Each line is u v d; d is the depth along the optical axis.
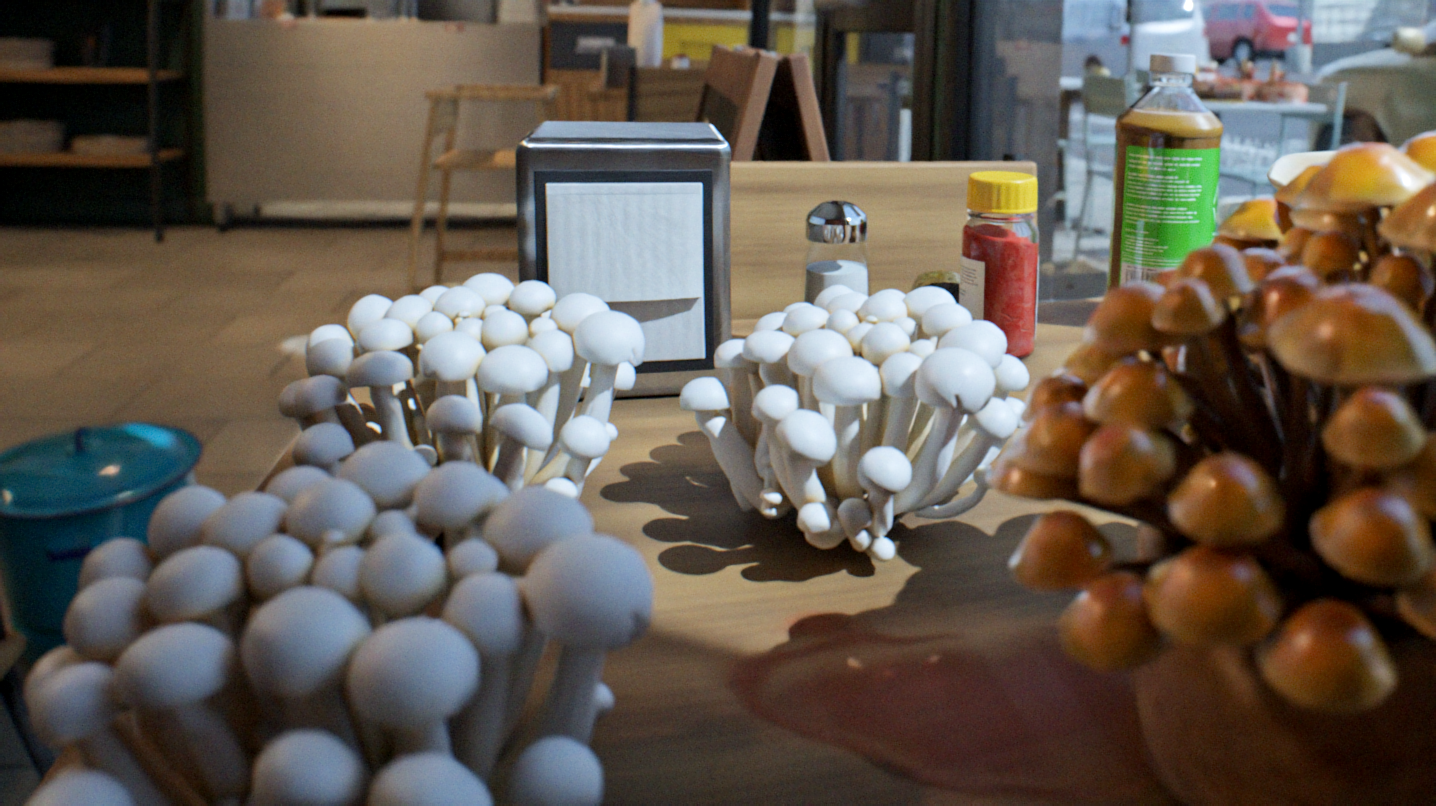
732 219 0.708
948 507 0.321
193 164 3.314
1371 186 0.216
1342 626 0.138
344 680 0.127
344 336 0.283
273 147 3.347
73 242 2.821
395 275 3.012
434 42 3.633
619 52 2.579
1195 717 0.192
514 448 0.254
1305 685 0.134
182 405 1.733
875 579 0.291
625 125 0.468
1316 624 0.139
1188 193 0.582
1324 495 0.236
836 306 0.348
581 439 0.275
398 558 0.146
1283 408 0.227
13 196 2.932
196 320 2.269
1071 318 0.614
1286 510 0.189
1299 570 0.174
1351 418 0.153
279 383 1.959
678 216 0.421
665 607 0.261
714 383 0.320
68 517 0.873
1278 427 0.237
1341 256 0.226
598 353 0.292
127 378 1.803
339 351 0.267
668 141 0.422
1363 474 0.160
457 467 0.174
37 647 0.848
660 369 0.423
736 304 0.706
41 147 2.805
